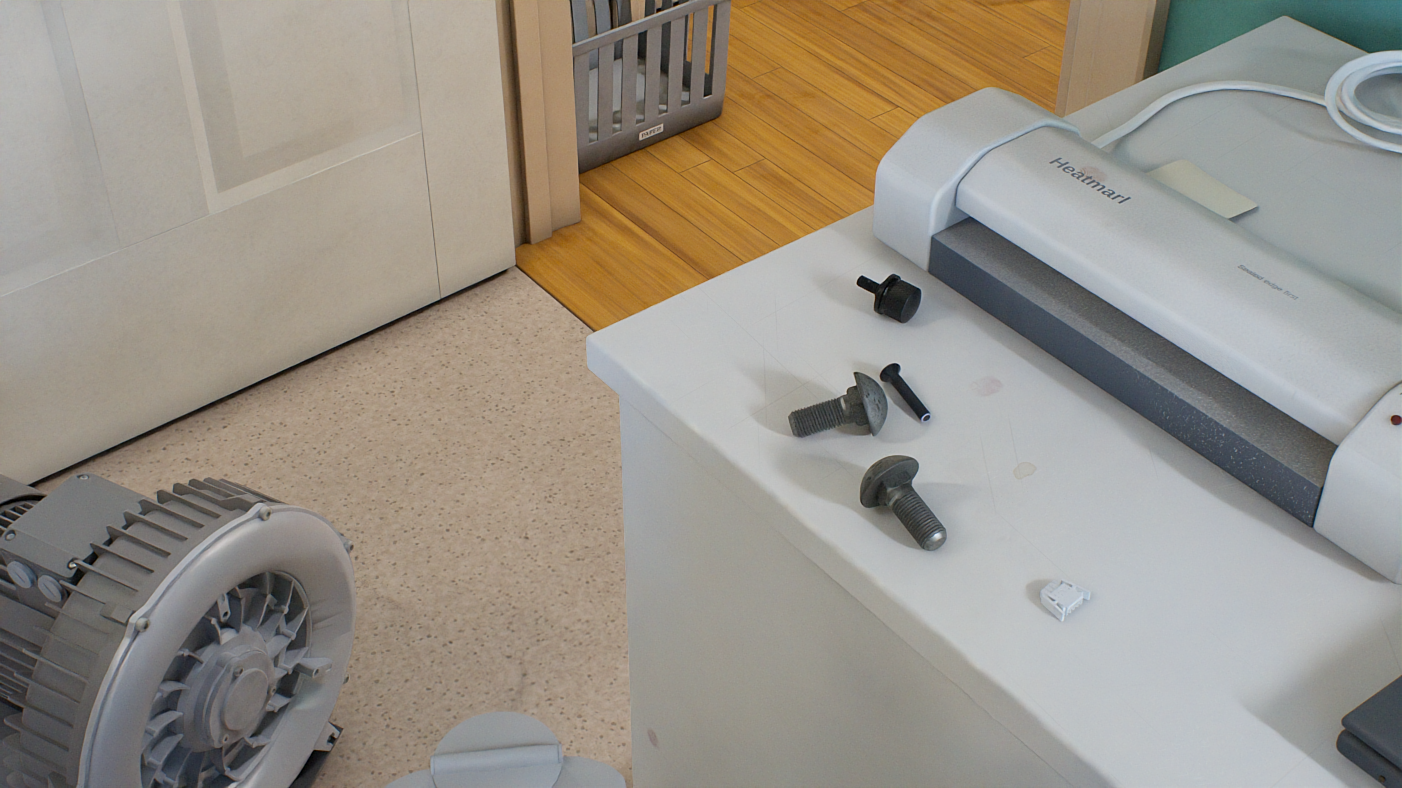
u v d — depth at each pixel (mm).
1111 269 909
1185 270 892
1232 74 1162
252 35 1915
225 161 1972
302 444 2069
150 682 1441
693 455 918
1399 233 1028
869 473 844
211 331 2060
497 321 2240
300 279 2104
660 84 2637
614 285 2286
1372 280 995
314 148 2038
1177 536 847
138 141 1888
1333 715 767
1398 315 875
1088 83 1388
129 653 1426
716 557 967
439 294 2251
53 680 1447
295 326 2132
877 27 2791
